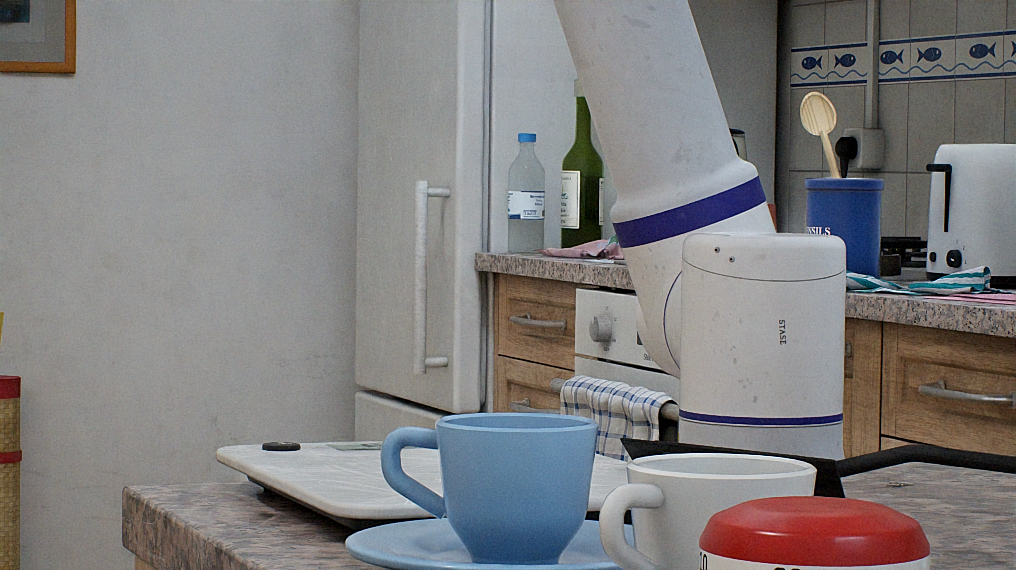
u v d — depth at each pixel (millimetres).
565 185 4348
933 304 2905
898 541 652
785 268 2330
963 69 3999
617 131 2518
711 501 757
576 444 891
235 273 5302
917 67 4135
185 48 5239
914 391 3030
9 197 5124
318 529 1039
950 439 2944
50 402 5175
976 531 1057
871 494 1174
